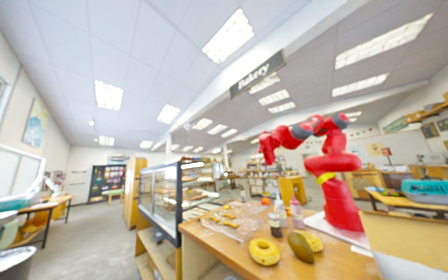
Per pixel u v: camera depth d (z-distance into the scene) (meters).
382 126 6.504
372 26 2.126
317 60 2.864
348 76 3.375
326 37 2.328
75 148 5.861
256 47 2.461
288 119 6.074
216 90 3.321
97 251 1.935
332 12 1.612
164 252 1.164
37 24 1.875
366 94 4.252
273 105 5.242
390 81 3.555
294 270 0.376
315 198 3.871
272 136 0.596
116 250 1.923
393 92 3.840
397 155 4.419
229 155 15.216
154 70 2.910
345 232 0.529
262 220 0.684
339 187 0.584
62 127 4.372
